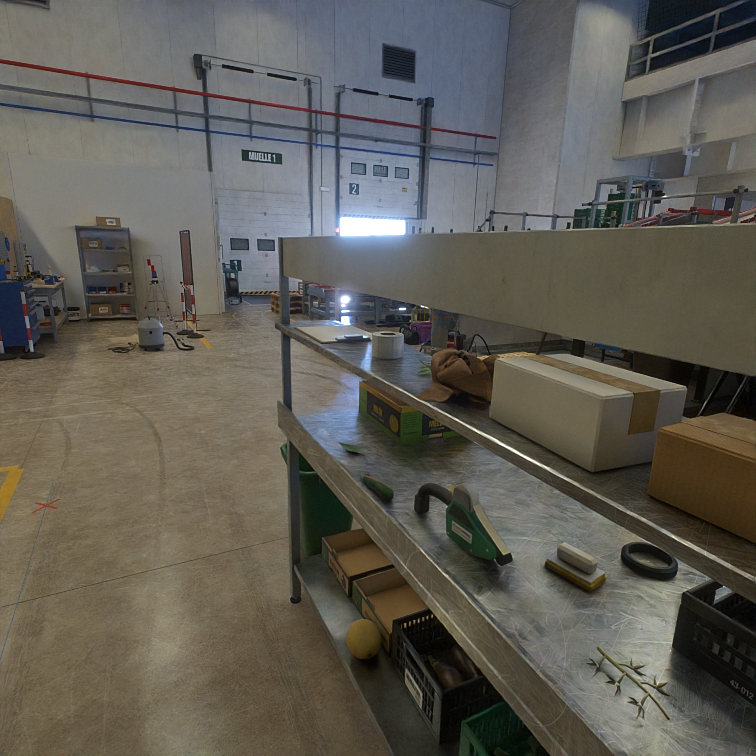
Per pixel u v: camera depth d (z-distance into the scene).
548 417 0.746
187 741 1.614
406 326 8.312
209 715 1.701
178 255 10.610
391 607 1.925
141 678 1.839
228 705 1.738
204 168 14.190
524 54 16.822
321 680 1.843
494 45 17.251
